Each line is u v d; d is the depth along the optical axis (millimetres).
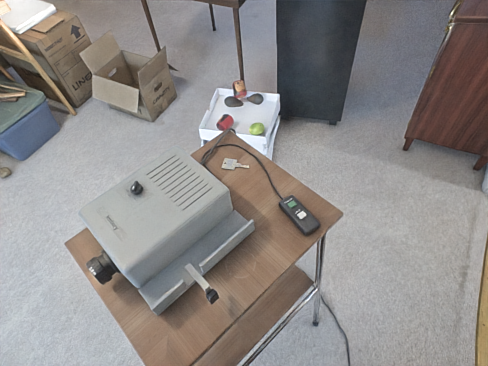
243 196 808
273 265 700
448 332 1439
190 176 723
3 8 1887
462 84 1565
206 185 705
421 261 1617
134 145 2238
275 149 2112
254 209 784
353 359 1402
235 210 761
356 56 2589
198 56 2773
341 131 2152
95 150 2240
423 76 2385
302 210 748
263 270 695
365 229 1738
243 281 685
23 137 2159
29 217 1965
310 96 2009
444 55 1510
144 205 689
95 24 3202
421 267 1601
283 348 1446
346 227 1754
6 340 1581
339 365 1394
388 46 2623
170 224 657
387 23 2801
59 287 1698
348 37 1674
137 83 2607
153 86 2225
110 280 712
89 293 1665
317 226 725
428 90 1653
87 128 2372
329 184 1921
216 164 875
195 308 662
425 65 2451
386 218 1765
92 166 2158
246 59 2694
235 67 2645
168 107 2434
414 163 1956
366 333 1454
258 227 755
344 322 1486
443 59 1523
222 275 697
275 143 2142
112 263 646
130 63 2471
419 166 1940
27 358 1526
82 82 2465
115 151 2219
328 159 2028
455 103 1642
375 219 1767
